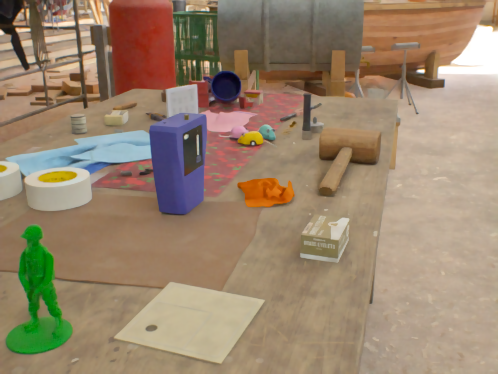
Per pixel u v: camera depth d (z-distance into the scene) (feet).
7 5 18.507
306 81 21.532
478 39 26.533
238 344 2.442
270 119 6.170
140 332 2.509
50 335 2.494
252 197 4.001
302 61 12.293
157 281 2.939
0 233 3.492
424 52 21.671
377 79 23.905
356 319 2.612
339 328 2.547
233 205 3.884
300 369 2.286
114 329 2.552
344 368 2.289
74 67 27.245
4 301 2.778
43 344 2.434
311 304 2.732
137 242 3.368
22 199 4.039
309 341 2.459
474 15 21.707
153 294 2.828
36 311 2.527
